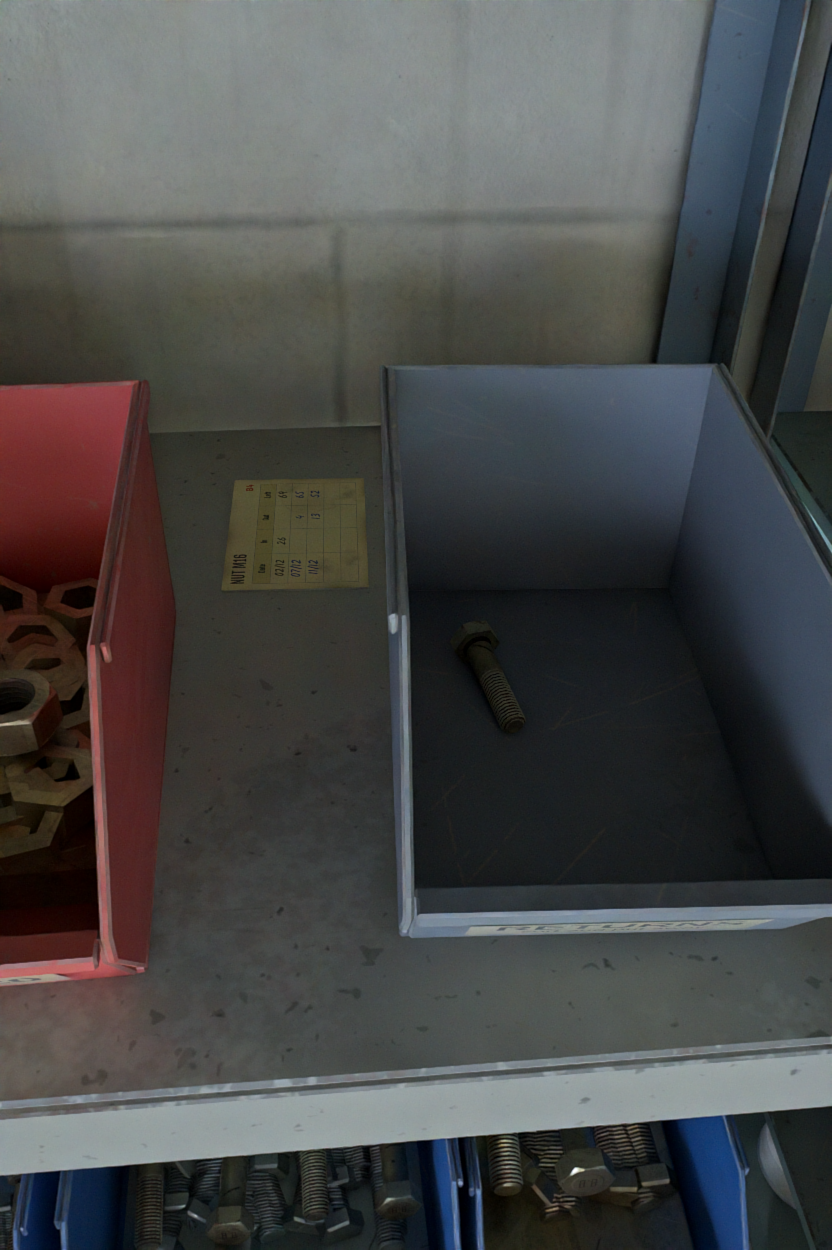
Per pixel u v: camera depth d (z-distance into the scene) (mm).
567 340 691
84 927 402
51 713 412
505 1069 368
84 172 603
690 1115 394
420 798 452
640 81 600
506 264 657
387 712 496
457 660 518
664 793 456
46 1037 373
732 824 443
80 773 408
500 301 671
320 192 621
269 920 410
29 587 526
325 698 503
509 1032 376
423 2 567
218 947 401
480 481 519
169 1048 370
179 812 450
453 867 425
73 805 399
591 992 389
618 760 470
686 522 529
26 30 559
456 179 624
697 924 377
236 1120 367
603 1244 664
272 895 419
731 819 445
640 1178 675
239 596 560
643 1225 673
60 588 491
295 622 545
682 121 615
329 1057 369
